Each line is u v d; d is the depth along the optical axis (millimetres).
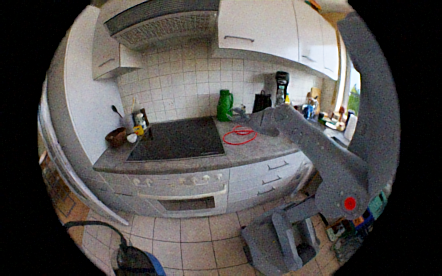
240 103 993
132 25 236
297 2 273
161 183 507
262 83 928
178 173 459
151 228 699
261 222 580
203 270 392
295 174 744
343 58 538
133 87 731
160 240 607
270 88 964
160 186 522
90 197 334
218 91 906
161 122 915
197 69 787
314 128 207
